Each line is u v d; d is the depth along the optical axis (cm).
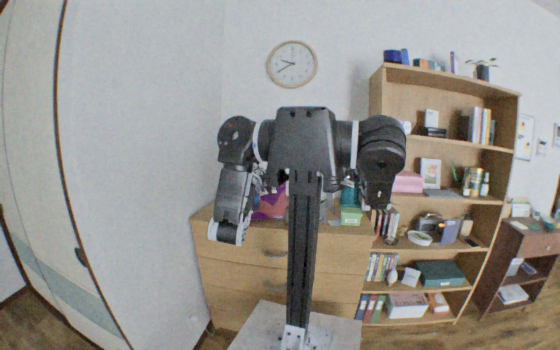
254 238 91.1
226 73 118.0
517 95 64.6
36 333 71.0
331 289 91.8
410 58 97.3
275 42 108.5
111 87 49.3
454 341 92.9
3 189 73.9
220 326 113.8
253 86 117.8
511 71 82.1
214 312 110.6
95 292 60.4
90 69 40.5
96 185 48.8
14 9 34.8
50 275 72.6
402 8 89.0
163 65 70.1
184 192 95.2
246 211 51.0
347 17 97.3
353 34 99.8
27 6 33.4
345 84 108.9
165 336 75.7
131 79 56.3
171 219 86.0
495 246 100.4
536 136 87.8
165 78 72.9
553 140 82.7
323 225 90.8
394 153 35.1
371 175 42.3
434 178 104.0
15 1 33.4
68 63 34.2
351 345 64.7
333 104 113.1
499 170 85.3
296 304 54.7
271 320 78.0
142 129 65.6
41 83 40.3
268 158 43.5
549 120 81.2
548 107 79.0
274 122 41.4
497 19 73.8
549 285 103.1
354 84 107.9
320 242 86.3
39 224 60.2
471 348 83.5
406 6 88.0
